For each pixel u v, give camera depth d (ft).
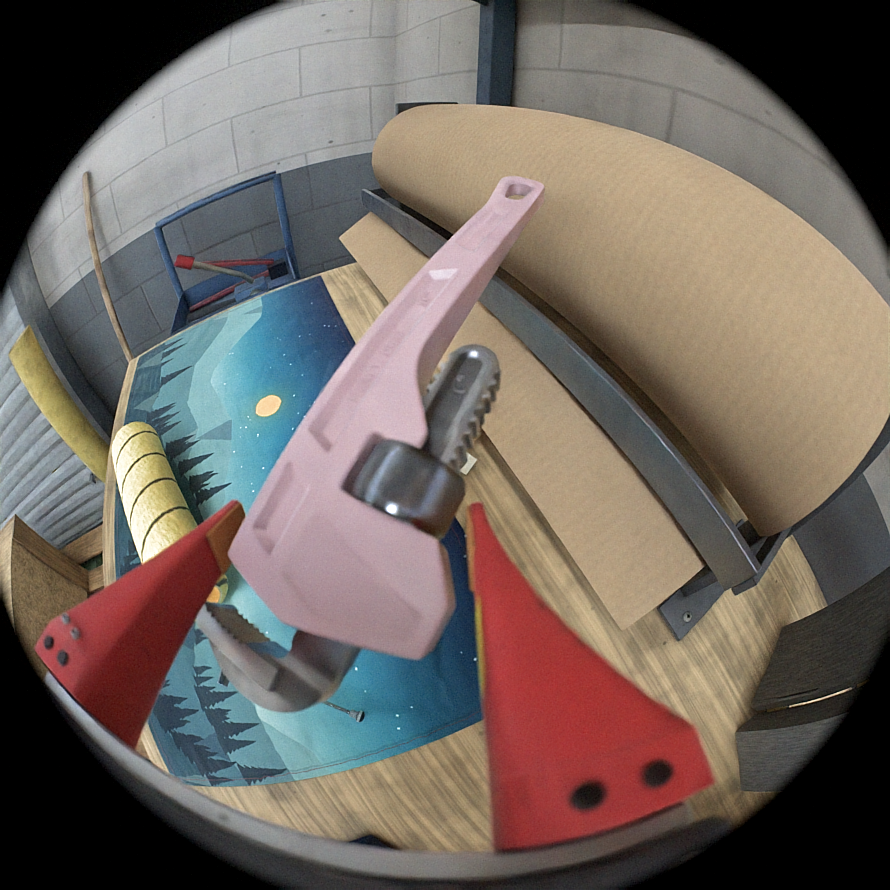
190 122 1.377
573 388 0.734
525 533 0.994
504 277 1.819
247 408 1.239
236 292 2.142
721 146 0.611
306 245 3.174
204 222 2.330
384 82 2.017
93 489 3.087
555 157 0.585
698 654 0.746
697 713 0.631
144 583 0.181
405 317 0.405
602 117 0.962
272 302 1.682
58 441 2.315
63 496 2.706
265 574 0.282
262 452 1.125
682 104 0.606
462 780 0.587
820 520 0.800
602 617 0.846
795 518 0.366
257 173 2.265
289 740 0.612
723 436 0.488
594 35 0.588
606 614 0.850
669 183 0.423
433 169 0.928
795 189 0.452
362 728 0.663
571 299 0.728
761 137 0.428
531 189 0.537
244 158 2.059
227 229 2.542
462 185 0.843
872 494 0.526
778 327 0.332
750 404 0.407
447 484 0.303
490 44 0.909
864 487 0.567
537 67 0.987
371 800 0.533
